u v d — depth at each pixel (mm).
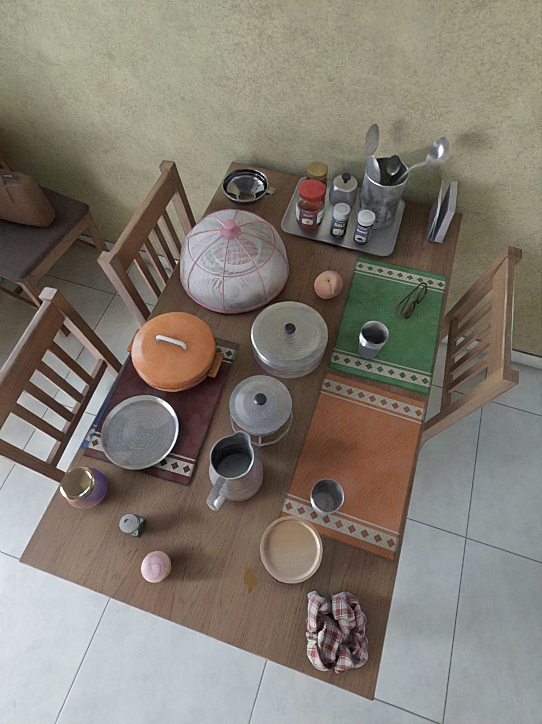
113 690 1508
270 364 1144
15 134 1830
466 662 1541
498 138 1234
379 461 1089
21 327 2154
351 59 1180
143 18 1260
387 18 1075
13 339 2124
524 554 1695
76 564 989
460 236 1560
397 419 1137
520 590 1641
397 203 1355
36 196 1719
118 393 1168
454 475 1830
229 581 973
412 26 1073
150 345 1111
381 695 1500
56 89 1568
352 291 1316
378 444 1108
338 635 896
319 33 1150
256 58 1256
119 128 1629
